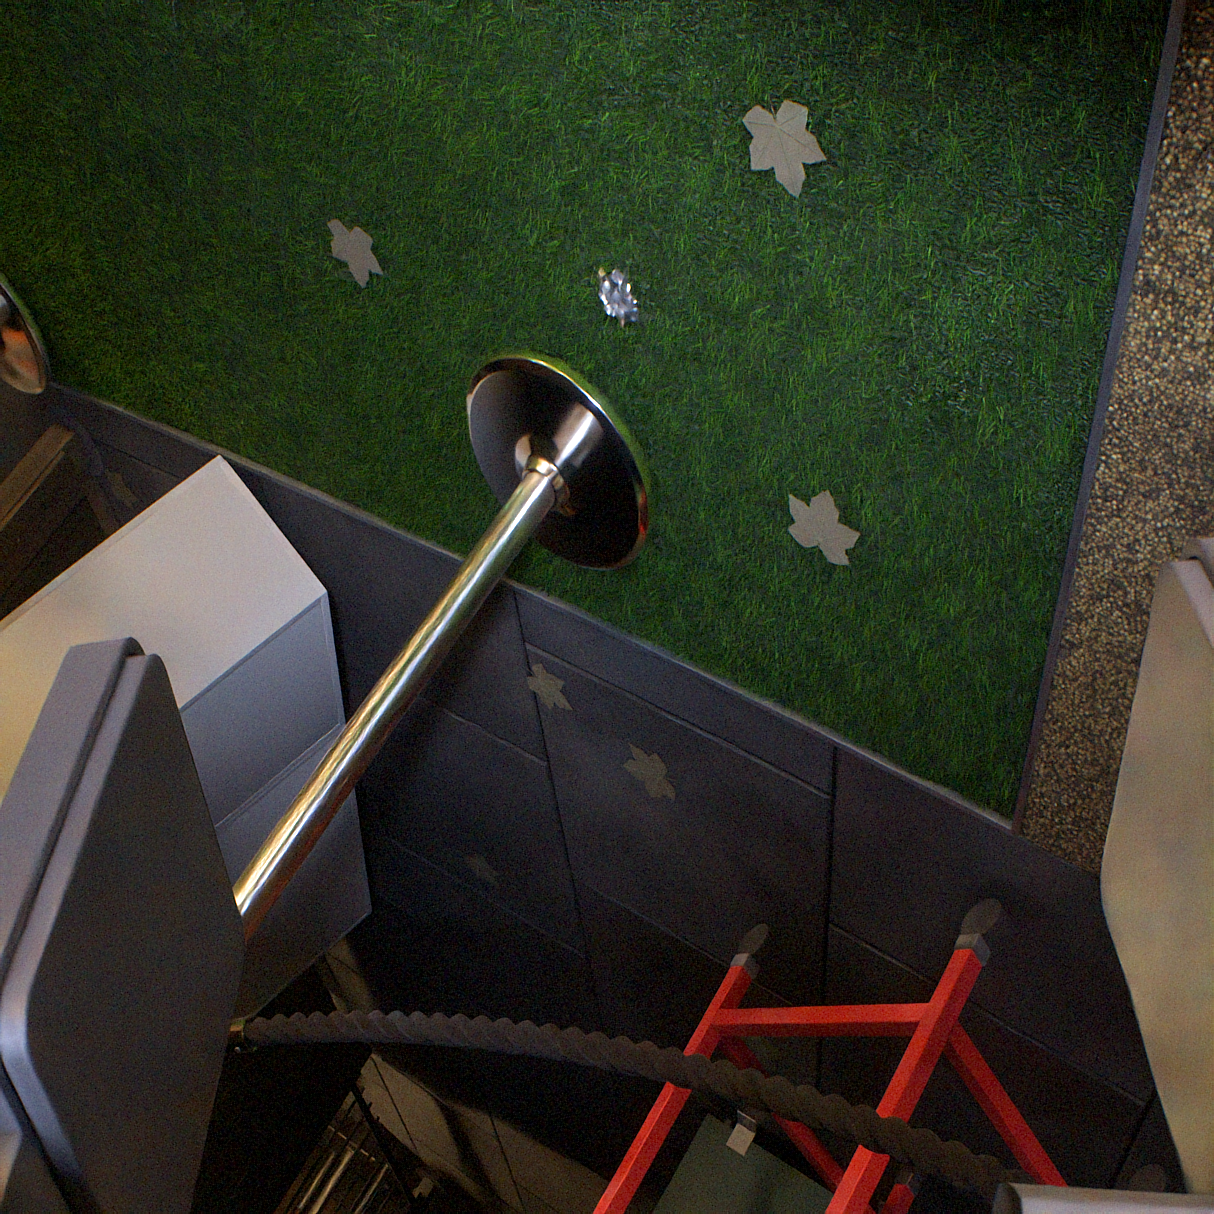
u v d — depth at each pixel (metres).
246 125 1.752
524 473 1.820
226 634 2.312
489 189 1.577
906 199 1.248
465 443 1.963
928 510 1.515
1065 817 1.718
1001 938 1.997
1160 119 1.032
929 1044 1.857
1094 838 1.709
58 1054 0.087
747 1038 2.802
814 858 2.174
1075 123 1.092
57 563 2.796
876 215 1.282
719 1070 1.148
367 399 2.038
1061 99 1.084
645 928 2.747
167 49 1.733
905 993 2.285
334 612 2.608
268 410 2.239
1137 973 0.107
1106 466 1.307
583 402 1.694
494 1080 4.133
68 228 2.207
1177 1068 0.099
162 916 0.107
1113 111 1.059
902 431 1.458
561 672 2.255
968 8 1.078
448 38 1.444
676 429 1.681
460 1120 4.715
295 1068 4.403
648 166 1.392
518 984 3.428
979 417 1.374
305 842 1.647
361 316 1.908
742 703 2.000
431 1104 4.809
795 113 1.236
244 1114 4.250
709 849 2.365
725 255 1.435
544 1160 4.412
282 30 1.581
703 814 2.295
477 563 1.757
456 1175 5.346
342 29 1.526
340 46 1.548
